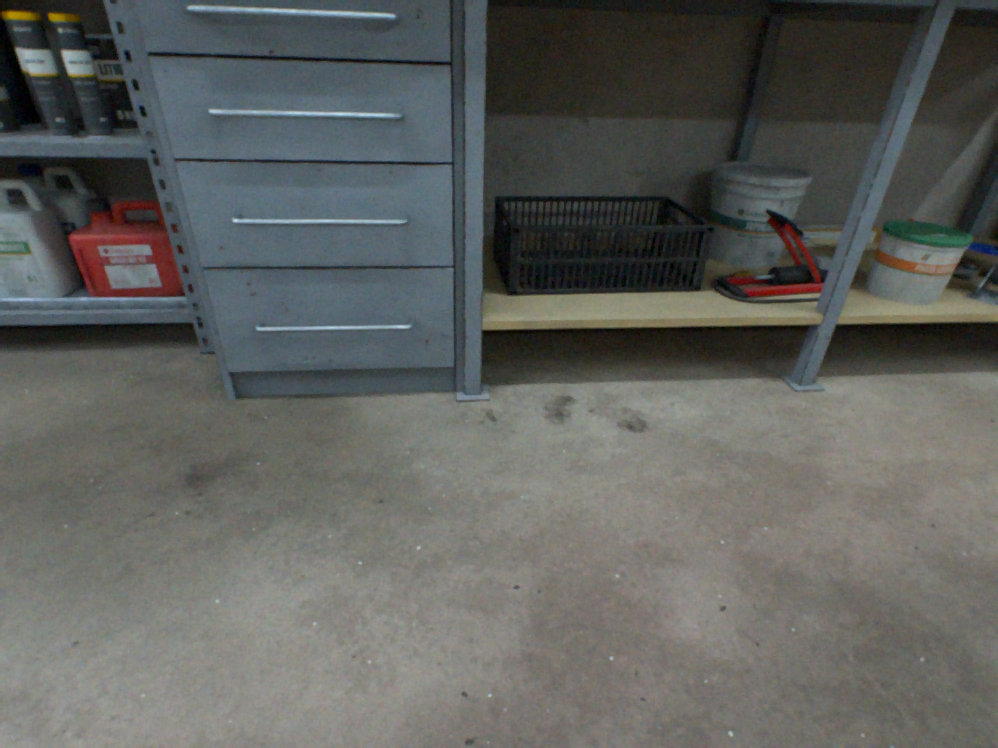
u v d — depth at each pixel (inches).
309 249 44.32
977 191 75.26
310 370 51.21
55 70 46.90
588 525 39.40
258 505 40.04
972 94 68.63
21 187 53.13
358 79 38.62
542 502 41.22
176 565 35.34
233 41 36.78
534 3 57.08
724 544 38.29
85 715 27.49
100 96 48.50
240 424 48.20
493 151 66.44
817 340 53.73
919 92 42.84
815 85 66.27
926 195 74.82
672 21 61.37
